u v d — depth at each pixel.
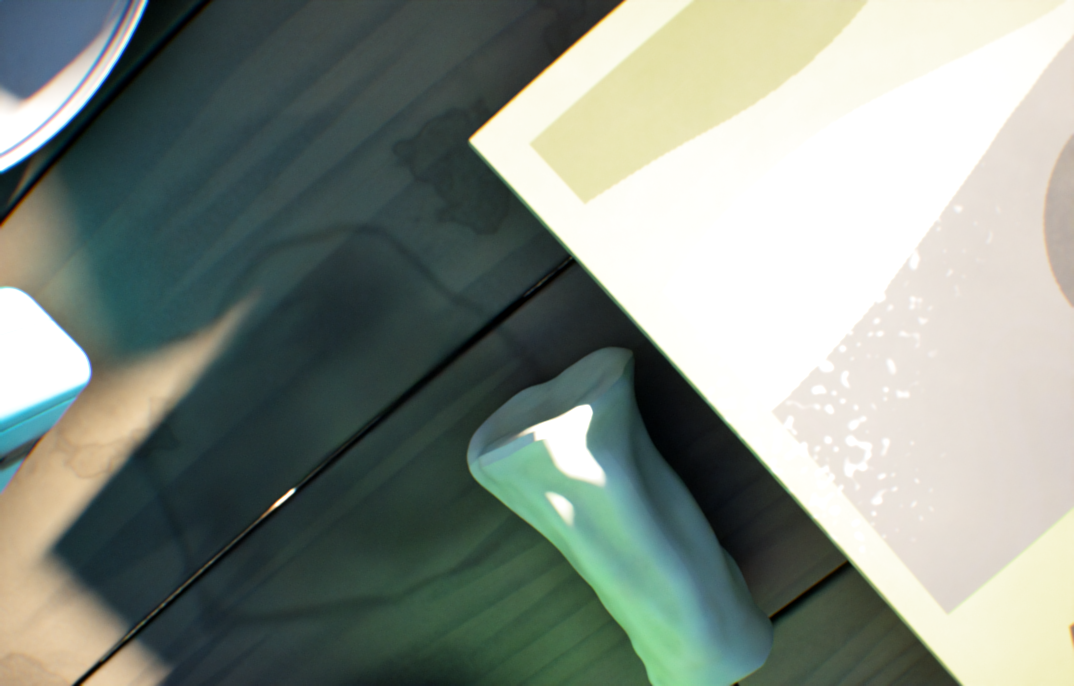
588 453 0.249
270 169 0.278
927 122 0.221
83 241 0.281
